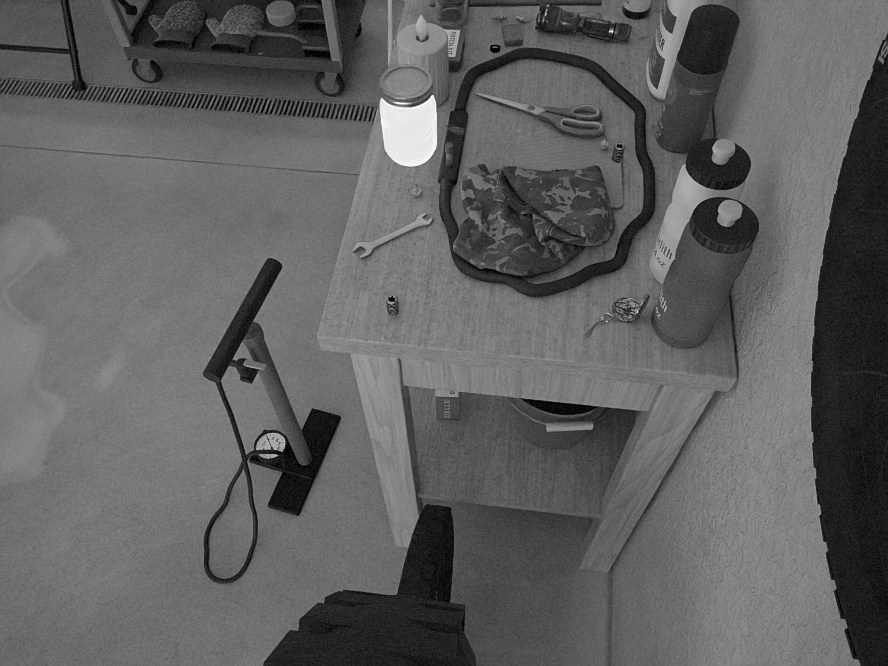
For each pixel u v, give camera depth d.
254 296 1.306
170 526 1.731
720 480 0.935
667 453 1.127
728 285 0.827
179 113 2.510
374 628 0.159
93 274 2.140
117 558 1.693
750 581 0.795
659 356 0.911
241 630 1.604
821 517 0.479
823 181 0.706
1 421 1.887
